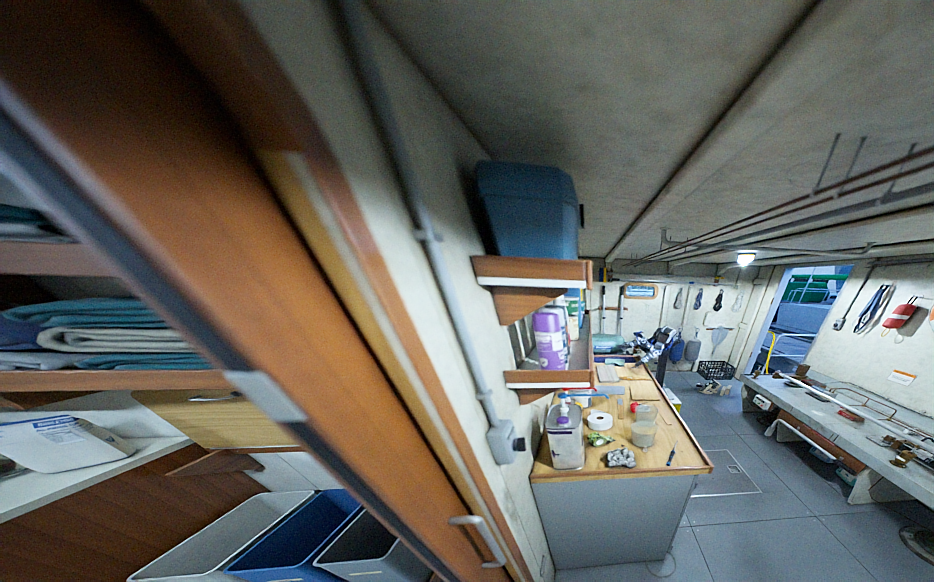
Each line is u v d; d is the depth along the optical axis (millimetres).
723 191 738
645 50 297
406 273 303
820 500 1815
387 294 268
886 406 2007
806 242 1515
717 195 774
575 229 558
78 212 140
